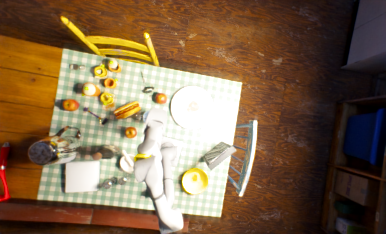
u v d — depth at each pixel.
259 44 1.773
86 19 1.600
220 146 0.892
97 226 1.629
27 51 0.872
